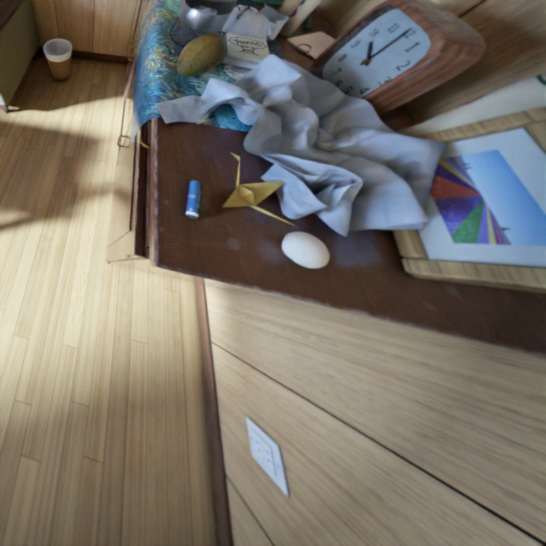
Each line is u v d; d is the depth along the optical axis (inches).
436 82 11.06
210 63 15.79
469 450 11.26
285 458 20.13
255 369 24.87
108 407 31.61
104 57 76.09
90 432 30.33
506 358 10.68
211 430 29.75
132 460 28.97
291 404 20.36
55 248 43.51
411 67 11.13
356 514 14.97
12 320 37.25
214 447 28.68
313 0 17.99
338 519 15.84
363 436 15.23
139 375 33.41
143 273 40.96
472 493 11.00
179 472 28.40
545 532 9.27
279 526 19.71
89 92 68.61
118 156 46.32
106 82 71.19
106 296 39.02
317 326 19.22
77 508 26.97
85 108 64.78
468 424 11.40
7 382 33.12
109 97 67.29
